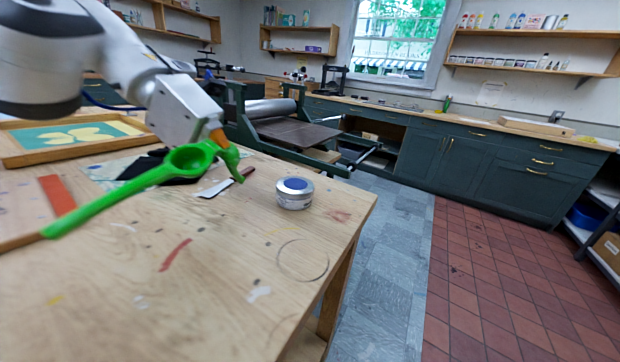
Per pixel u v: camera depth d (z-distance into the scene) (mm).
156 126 356
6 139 572
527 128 1908
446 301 1238
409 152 2424
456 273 1437
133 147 699
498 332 1109
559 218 1920
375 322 1084
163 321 253
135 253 334
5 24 228
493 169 2062
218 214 442
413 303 1203
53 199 405
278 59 3692
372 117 2513
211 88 449
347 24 2934
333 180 648
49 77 278
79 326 239
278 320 269
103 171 541
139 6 2643
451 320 1139
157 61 337
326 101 2757
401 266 1437
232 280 311
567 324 1194
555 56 2069
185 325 252
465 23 2175
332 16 3021
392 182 2642
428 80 2645
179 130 340
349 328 1044
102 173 532
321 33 3173
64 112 324
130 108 373
